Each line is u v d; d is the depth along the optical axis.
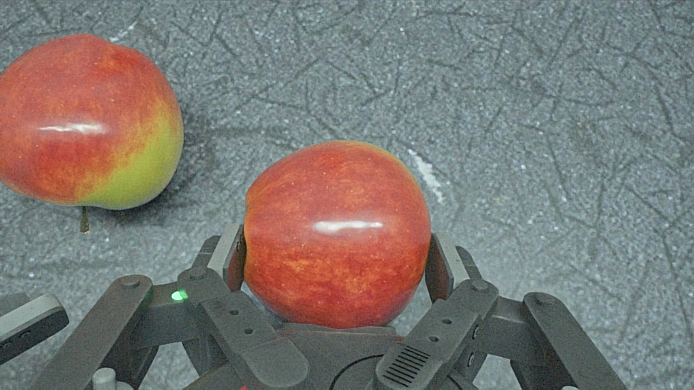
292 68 0.273
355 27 0.280
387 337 0.137
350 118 0.266
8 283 0.243
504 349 0.158
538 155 0.261
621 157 0.261
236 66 0.273
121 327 0.133
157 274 0.244
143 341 0.154
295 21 0.281
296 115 0.266
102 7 0.283
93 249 0.247
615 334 0.238
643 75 0.273
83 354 0.123
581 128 0.265
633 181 0.257
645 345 0.237
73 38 0.204
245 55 0.275
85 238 0.249
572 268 0.246
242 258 0.196
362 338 0.136
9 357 0.162
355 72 0.273
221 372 0.121
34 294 0.242
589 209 0.254
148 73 0.211
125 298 0.145
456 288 0.159
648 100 0.269
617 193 0.256
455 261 0.178
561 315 0.149
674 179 0.258
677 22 0.281
